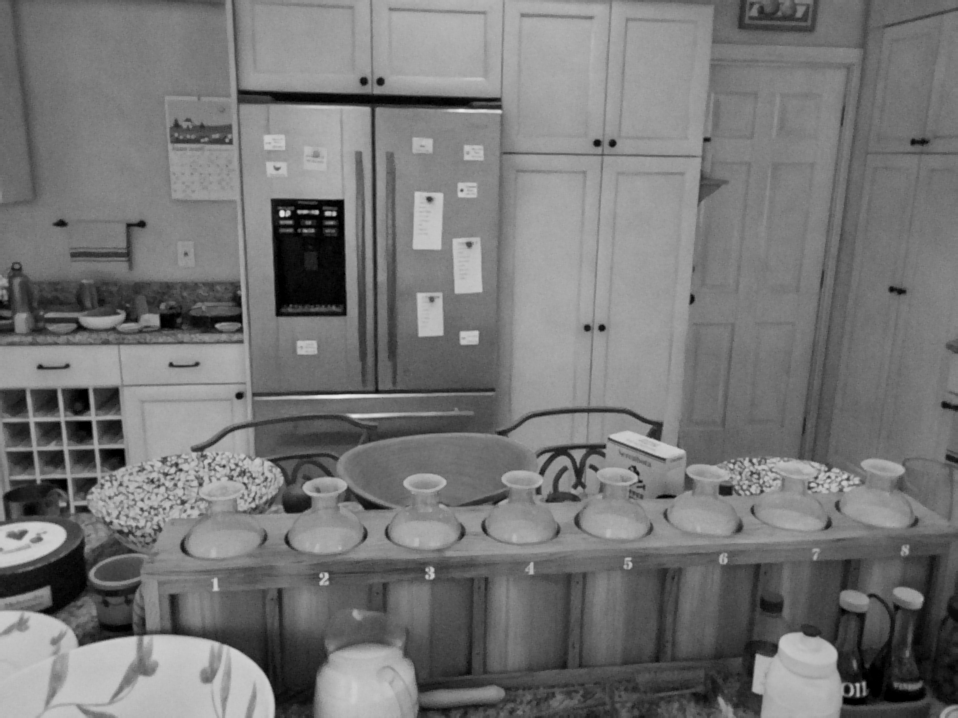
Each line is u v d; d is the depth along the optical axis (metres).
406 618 1.032
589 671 1.076
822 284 4.047
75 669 0.931
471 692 1.024
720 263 3.963
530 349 3.268
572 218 3.161
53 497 1.431
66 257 3.539
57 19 3.314
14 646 1.084
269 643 1.011
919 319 3.430
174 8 3.360
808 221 3.968
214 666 0.945
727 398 4.142
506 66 2.984
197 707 0.932
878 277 3.699
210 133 3.485
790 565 1.089
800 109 3.830
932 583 1.124
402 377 3.022
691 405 4.132
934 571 1.120
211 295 3.639
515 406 3.319
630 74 3.057
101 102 3.409
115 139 3.451
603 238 3.190
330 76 2.911
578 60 3.019
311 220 2.835
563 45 2.999
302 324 2.925
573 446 2.022
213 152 3.505
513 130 3.043
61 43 3.337
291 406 2.993
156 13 3.356
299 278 2.978
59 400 3.086
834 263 4.012
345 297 2.919
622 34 3.011
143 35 3.369
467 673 1.071
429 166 2.849
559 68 3.017
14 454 3.184
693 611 1.088
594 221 3.169
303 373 2.969
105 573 1.196
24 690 0.893
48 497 1.415
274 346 2.930
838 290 4.002
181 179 3.513
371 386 3.015
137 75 3.402
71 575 1.240
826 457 4.131
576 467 2.028
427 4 2.896
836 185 3.929
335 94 3.004
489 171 2.881
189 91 3.444
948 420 3.215
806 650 0.823
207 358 3.097
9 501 1.443
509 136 3.046
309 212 2.830
